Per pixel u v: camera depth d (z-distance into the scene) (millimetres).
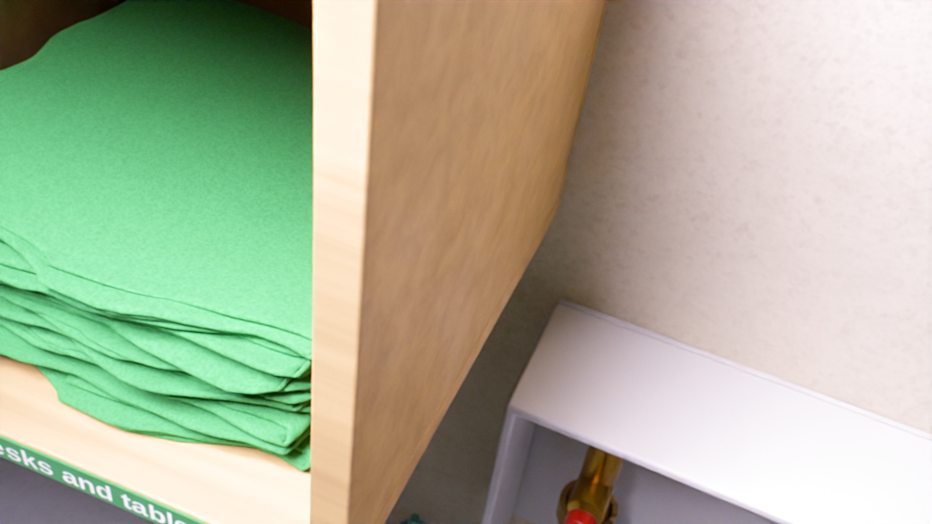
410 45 217
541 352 531
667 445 494
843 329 502
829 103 432
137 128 403
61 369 377
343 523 320
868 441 511
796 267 490
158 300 336
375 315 264
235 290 342
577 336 543
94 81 424
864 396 523
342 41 201
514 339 602
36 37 467
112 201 369
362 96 207
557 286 561
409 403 343
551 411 501
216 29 466
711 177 477
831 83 426
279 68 448
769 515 473
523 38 315
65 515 838
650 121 471
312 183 390
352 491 309
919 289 471
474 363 631
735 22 426
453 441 691
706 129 462
